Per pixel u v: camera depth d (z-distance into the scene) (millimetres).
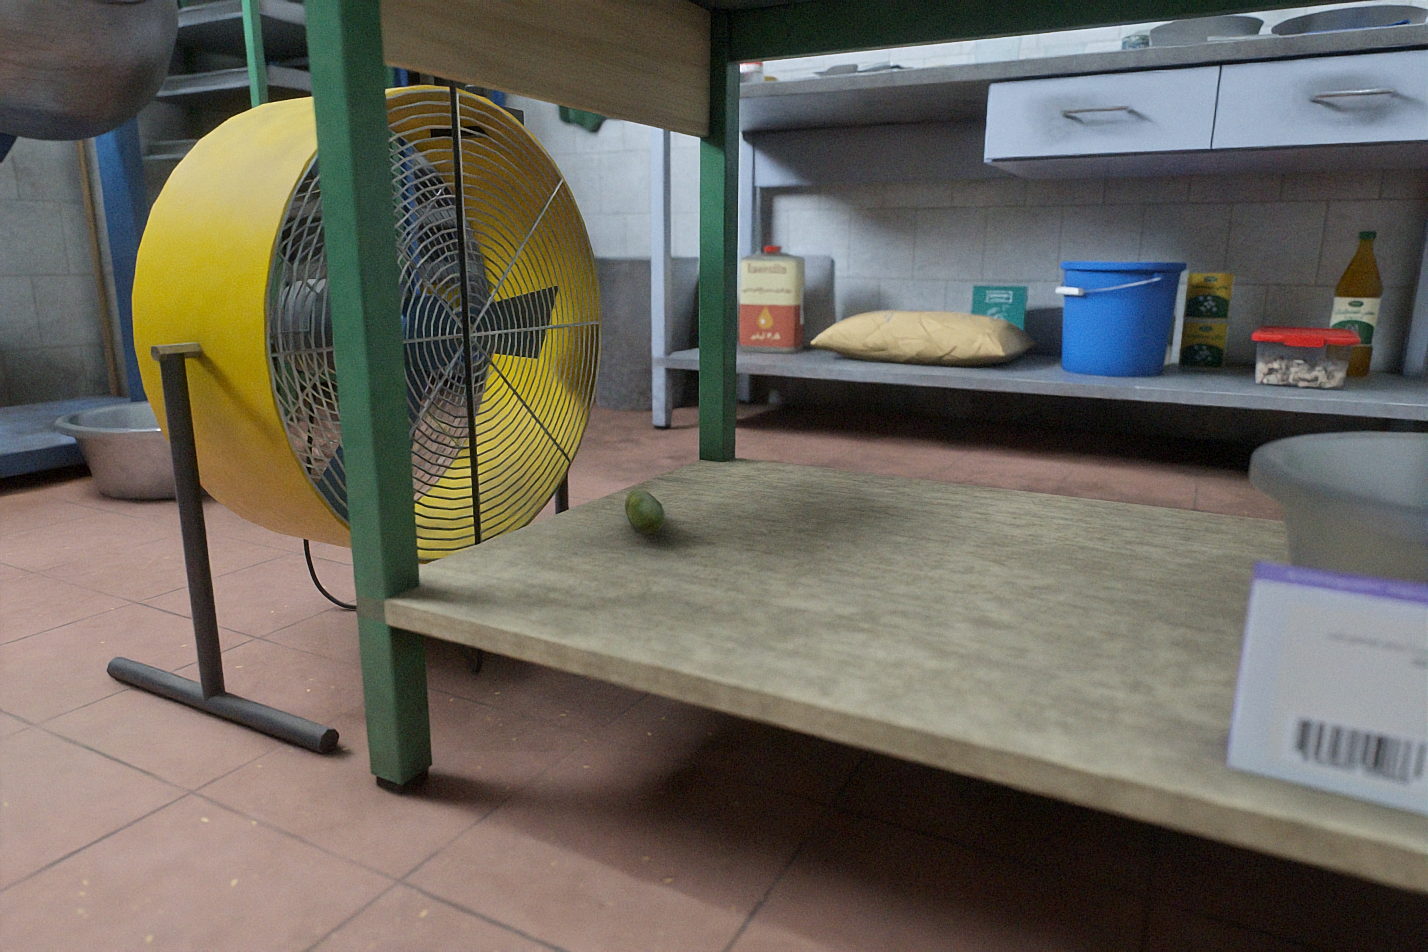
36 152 2549
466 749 892
